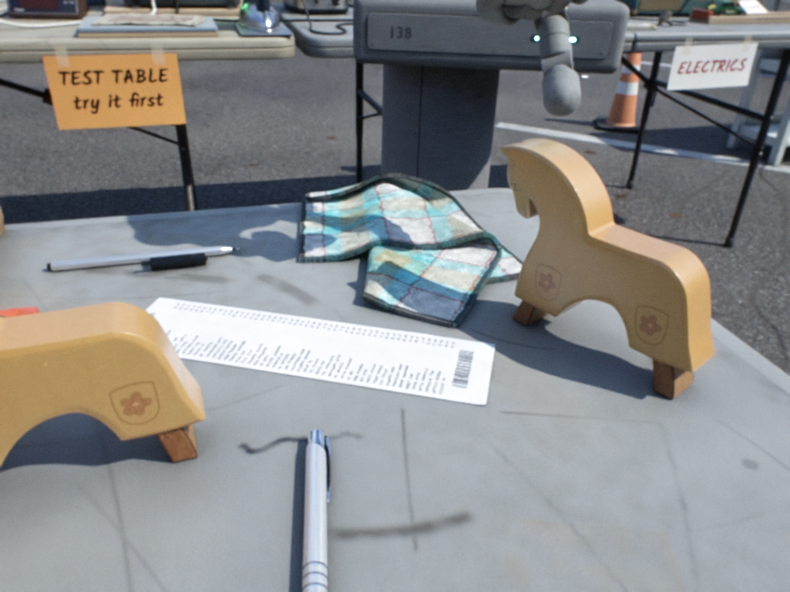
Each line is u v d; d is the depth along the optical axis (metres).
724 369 0.417
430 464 0.335
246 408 0.369
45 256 0.525
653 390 0.395
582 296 0.409
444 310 0.463
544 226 0.413
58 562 0.278
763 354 1.779
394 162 0.970
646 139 3.613
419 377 0.398
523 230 0.600
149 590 0.268
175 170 2.934
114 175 2.852
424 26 0.790
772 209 2.734
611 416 0.373
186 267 0.516
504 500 0.315
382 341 0.432
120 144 3.242
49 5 1.680
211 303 0.469
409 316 0.459
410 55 0.809
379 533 0.296
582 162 0.406
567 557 0.288
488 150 0.977
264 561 0.281
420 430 0.357
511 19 0.429
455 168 0.947
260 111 3.893
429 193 0.641
